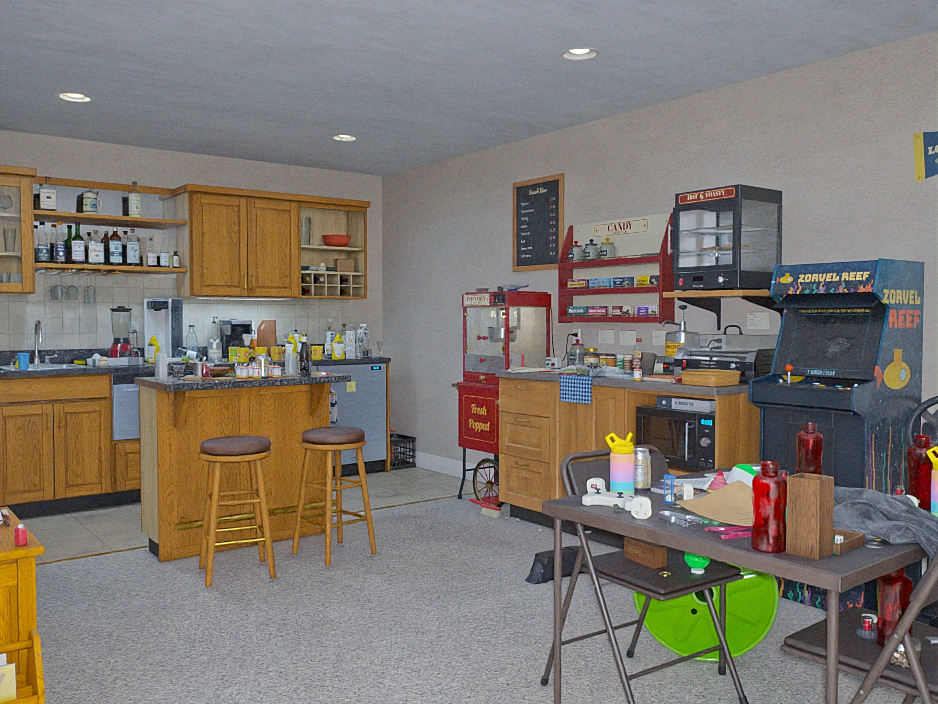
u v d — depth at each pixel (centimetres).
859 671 185.8
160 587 377.4
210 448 376.4
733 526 204.7
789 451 360.0
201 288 591.7
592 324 521.1
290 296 633.4
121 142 579.7
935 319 358.6
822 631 203.6
